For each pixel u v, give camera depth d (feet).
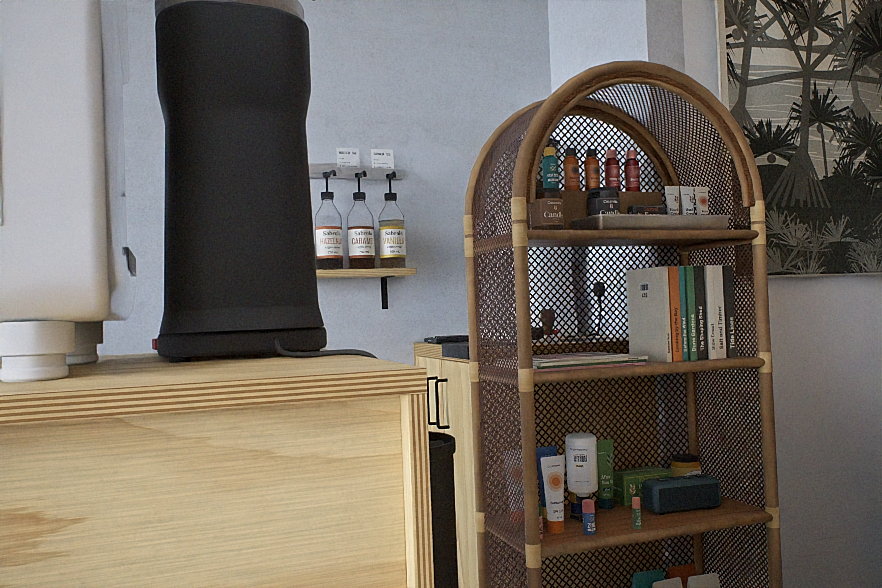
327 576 2.004
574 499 5.855
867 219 7.367
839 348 7.299
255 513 1.948
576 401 6.211
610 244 6.150
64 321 2.139
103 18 2.214
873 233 7.393
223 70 2.790
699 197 5.917
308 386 1.933
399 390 2.013
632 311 5.988
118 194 2.603
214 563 1.910
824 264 7.160
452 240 7.942
